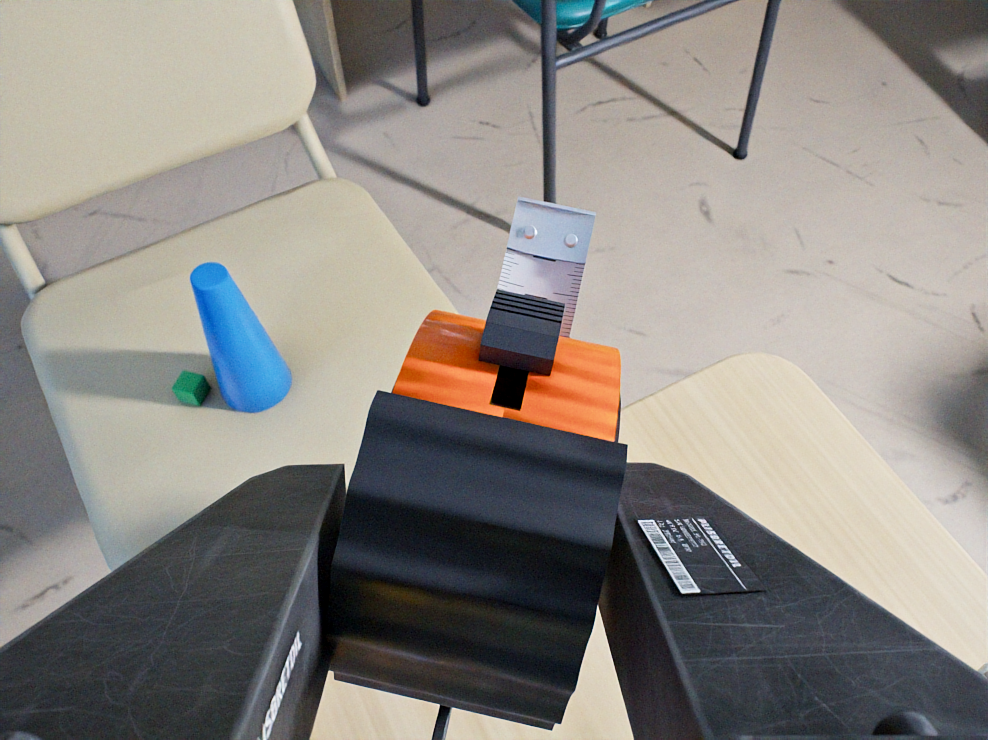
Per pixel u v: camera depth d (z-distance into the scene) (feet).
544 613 0.352
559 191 5.362
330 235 3.046
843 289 4.939
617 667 0.383
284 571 0.327
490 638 0.364
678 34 6.441
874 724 0.247
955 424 4.401
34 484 4.032
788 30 6.518
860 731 0.244
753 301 4.863
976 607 1.384
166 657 0.273
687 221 5.237
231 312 2.218
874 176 5.540
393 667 0.388
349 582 0.360
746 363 1.667
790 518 1.469
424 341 0.410
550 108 4.235
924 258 5.109
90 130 2.683
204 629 0.289
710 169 5.532
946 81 6.186
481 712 0.423
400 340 2.767
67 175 2.708
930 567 1.423
